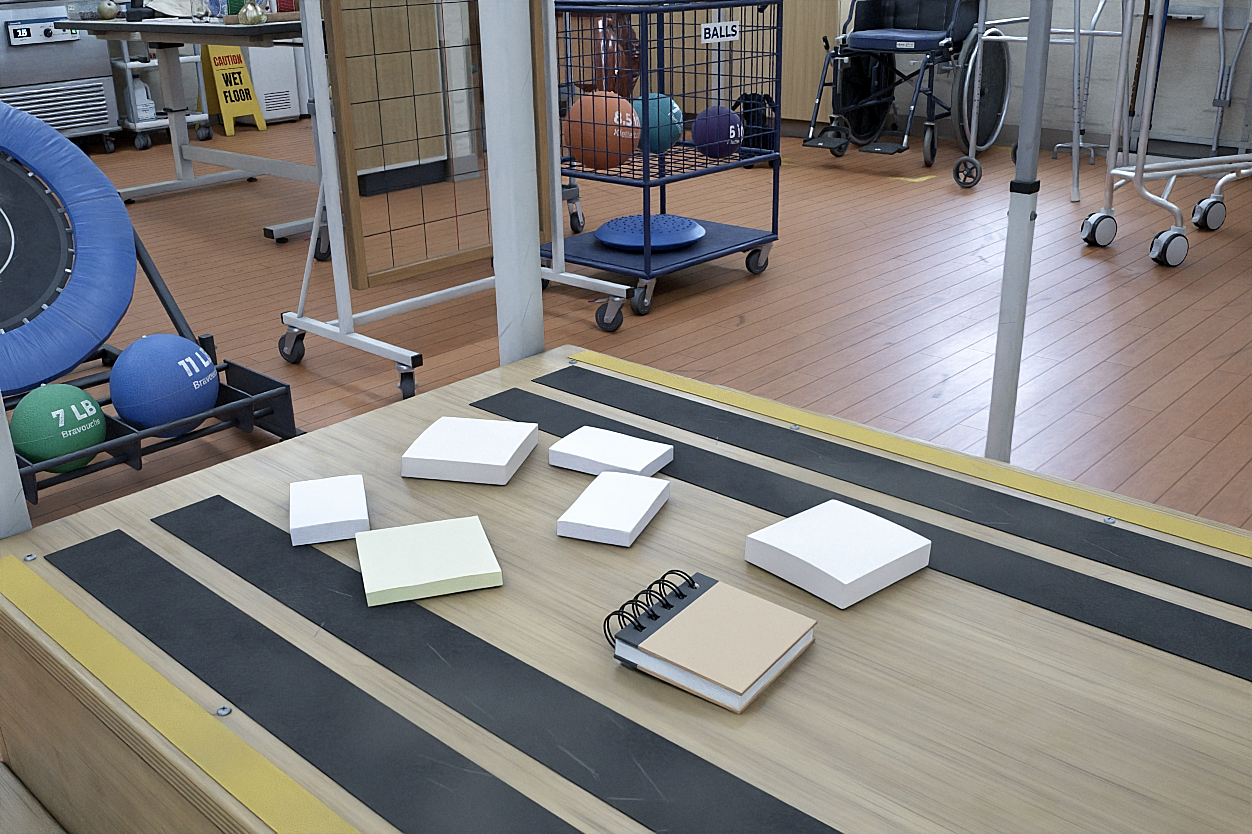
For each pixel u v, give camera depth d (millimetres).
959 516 744
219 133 6858
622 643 592
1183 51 5136
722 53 6245
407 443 876
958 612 639
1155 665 587
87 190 2577
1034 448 2358
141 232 4415
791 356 2912
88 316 2428
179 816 552
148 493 804
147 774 567
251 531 746
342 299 2710
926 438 2418
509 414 923
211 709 571
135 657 613
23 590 681
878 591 662
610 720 556
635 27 6461
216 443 2476
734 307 3312
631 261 3319
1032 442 2386
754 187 4924
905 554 668
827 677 586
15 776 762
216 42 4122
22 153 2542
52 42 5859
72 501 2225
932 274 3596
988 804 496
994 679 580
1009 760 522
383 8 2607
